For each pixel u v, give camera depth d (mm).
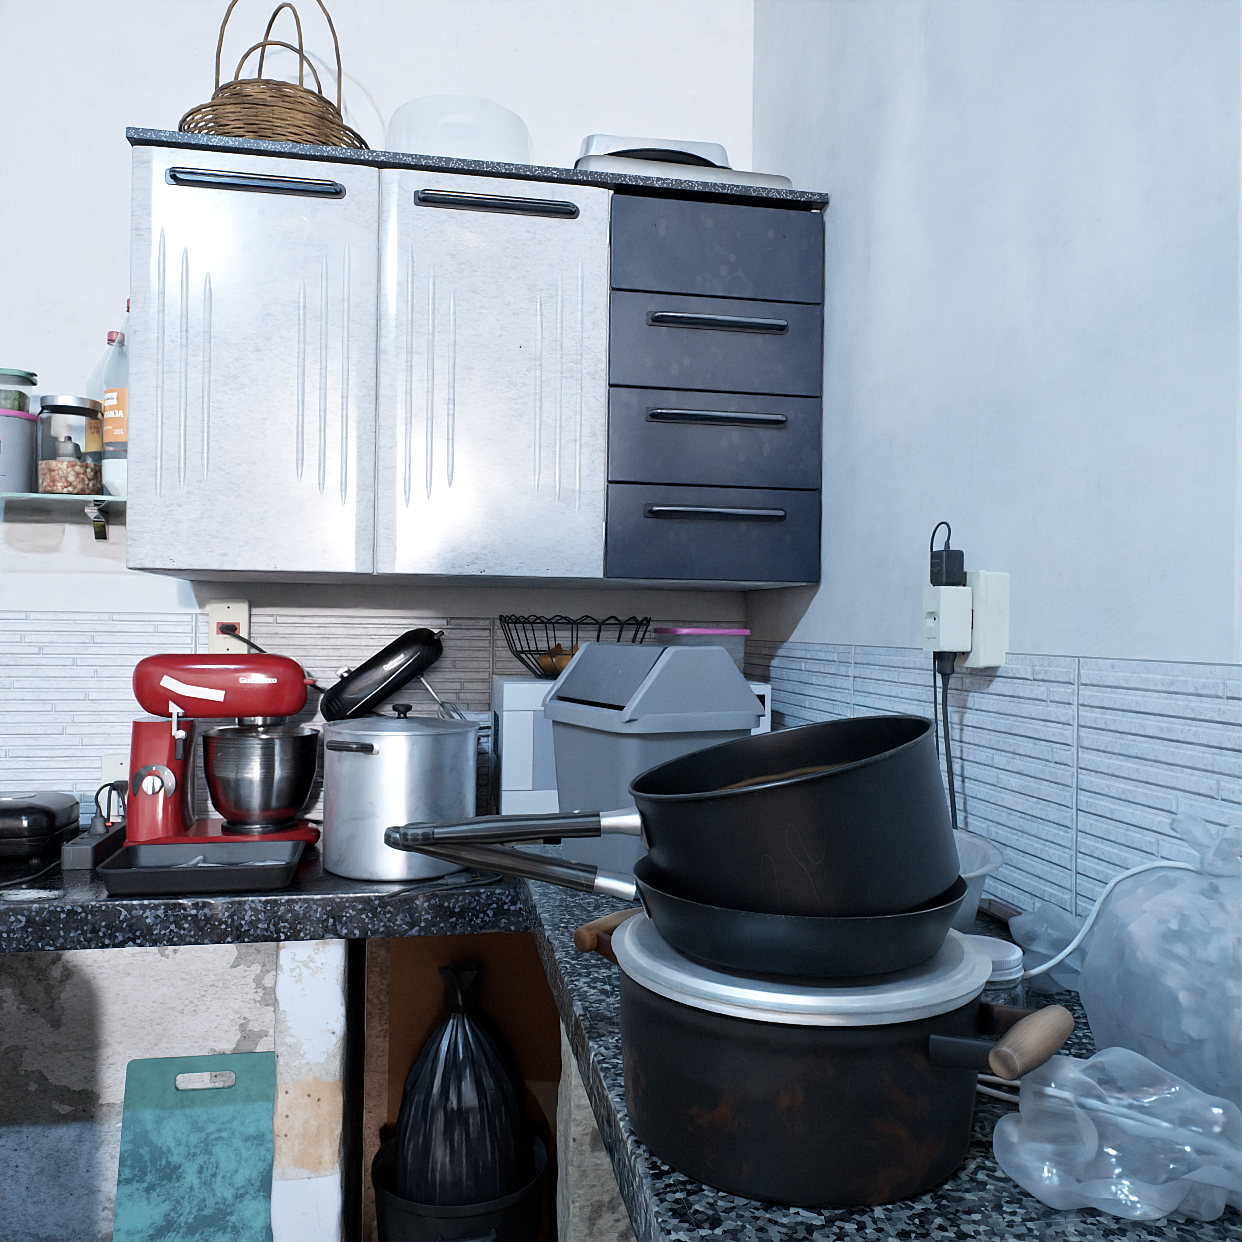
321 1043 1597
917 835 672
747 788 652
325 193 1699
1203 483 953
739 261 1830
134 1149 2026
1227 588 923
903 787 669
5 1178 2031
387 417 1721
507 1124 1852
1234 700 906
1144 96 1040
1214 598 938
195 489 1664
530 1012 2185
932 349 1471
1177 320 989
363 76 2165
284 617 2127
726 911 655
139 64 2085
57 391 2056
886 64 1634
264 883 1594
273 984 2124
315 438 1698
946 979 661
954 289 1411
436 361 1734
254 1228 2028
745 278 1832
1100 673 1083
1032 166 1232
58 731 2048
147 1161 2024
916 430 1515
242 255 1677
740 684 1382
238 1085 2086
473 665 2197
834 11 1849
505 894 1629
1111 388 1084
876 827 656
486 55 2212
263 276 1683
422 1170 1799
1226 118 932
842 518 1781
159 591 2091
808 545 1853
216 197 1670
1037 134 1223
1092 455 1113
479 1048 1859
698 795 668
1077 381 1141
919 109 1521
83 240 2065
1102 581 1094
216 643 2063
